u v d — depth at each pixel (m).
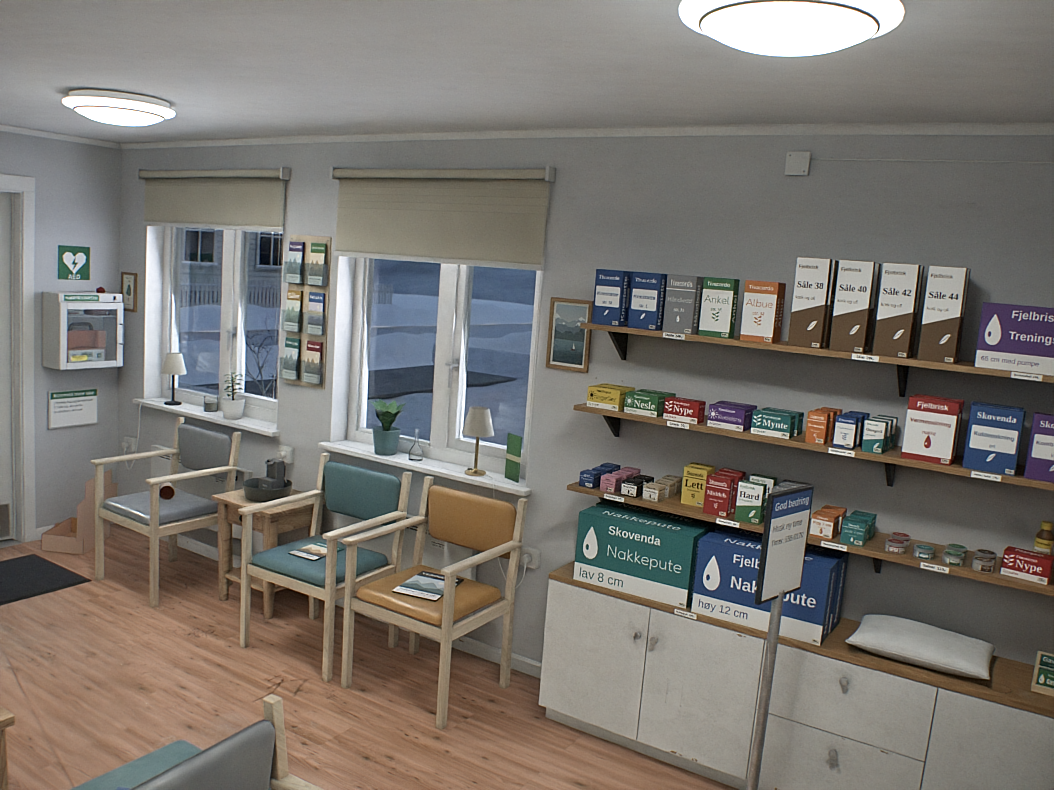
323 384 4.486
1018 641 2.870
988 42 1.916
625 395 3.313
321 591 3.691
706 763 3.127
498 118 3.491
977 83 2.288
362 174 4.173
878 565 3.038
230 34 2.395
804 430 3.206
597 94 2.876
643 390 3.390
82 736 3.131
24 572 4.603
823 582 2.873
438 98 3.153
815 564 2.895
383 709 3.528
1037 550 2.721
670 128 3.358
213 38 2.452
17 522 5.079
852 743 2.840
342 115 3.684
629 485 3.333
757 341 3.026
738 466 3.352
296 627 4.243
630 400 3.303
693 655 3.123
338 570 3.784
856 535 2.896
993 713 2.602
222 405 4.900
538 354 3.792
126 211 5.290
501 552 3.587
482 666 3.986
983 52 1.998
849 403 3.112
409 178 4.079
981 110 2.604
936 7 1.720
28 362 4.951
